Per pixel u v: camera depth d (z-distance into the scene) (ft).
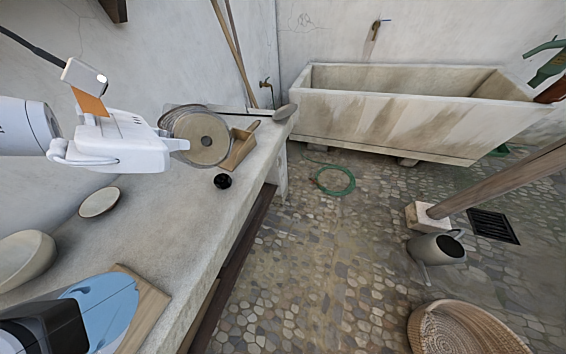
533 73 3.723
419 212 3.432
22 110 0.473
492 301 2.795
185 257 1.223
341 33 4.265
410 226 3.570
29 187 1.338
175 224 1.404
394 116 3.568
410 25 3.752
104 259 1.268
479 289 2.909
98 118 0.664
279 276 3.315
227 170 1.757
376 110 3.596
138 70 1.832
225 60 3.062
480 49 3.693
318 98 3.817
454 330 2.588
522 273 2.996
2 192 1.228
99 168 0.501
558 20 3.082
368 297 2.978
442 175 4.480
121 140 0.535
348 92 3.563
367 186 4.475
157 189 1.676
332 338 2.688
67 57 1.352
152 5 1.803
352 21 4.016
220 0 2.625
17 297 1.154
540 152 1.845
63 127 1.427
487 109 2.925
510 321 2.628
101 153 0.482
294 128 4.814
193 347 2.008
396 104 3.357
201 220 1.406
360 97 3.483
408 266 3.223
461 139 3.495
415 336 2.327
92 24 1.432
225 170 1.760
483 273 3.047
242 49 3.449
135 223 1.446
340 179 4.706
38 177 1.368
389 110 3.500
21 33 1.141
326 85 5.205
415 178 4.497
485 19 3.343
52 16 1.238
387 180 4.539
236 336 2.809
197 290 1.156
